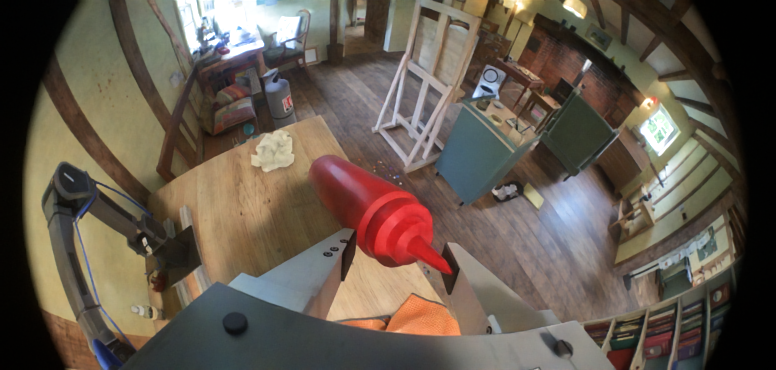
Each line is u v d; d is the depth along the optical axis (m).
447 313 0.441
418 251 0.116
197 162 0.969
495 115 1.135
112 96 0.224
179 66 0.843
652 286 1.312
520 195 1.822
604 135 1.294
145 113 0.477
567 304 1.250
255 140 0.657
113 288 0.166
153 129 0.553
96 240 0.151
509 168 1.382
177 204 0.477
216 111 1.264
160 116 0.614
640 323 0.477
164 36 0.543
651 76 0.974
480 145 1.211
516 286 1.331
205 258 0.420
